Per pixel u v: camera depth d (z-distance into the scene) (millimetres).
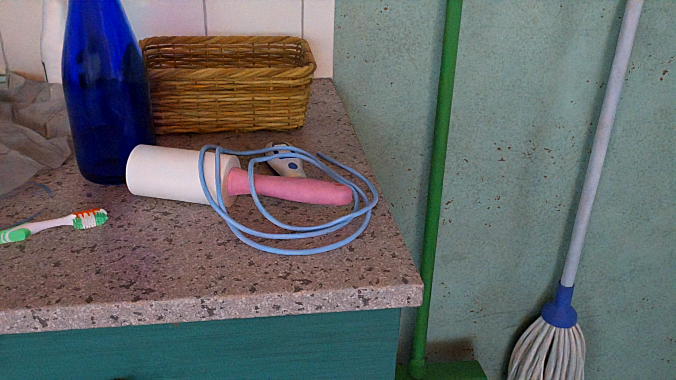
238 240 549
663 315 1371
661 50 1070
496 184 1149
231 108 749
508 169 1138
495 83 1054
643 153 1164
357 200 614
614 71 998
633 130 1137
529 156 1131
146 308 469
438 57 1018
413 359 1139
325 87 960
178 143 742
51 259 513
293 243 547
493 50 1026
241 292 480
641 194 1208
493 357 1357
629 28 963
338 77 1009
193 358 517
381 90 1030
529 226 1205
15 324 459
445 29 900
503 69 1044
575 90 1082
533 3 999
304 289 487
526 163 1137
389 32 987
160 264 512
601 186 1185
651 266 1299
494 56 1031
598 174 1078
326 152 732
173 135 765
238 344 517
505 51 1030
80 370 506
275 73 727
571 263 1162
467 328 1306
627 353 1411
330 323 521
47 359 496
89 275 495
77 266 505
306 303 488
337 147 746
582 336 1250
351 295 491
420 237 1180
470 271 1236
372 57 1002
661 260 1295
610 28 1038
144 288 481
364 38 986
